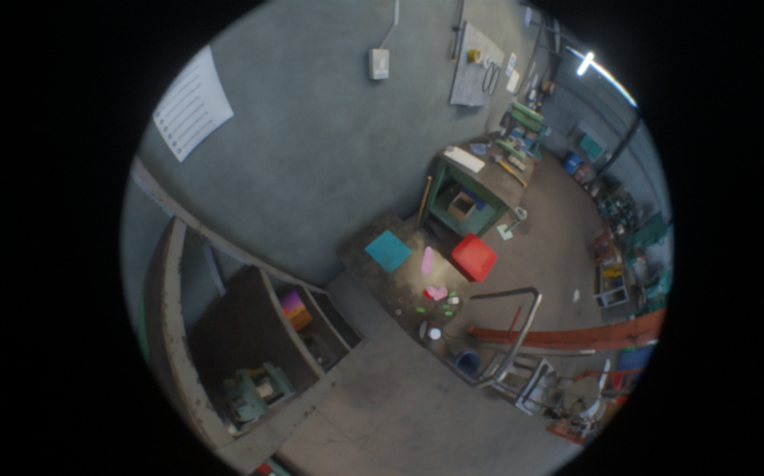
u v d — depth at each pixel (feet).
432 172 4.255
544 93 4.947
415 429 2.399
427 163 3.665
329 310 3.717
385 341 3.760
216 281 1.123
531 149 11.168
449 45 0.998
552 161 11.079
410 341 3.776
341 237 3.337
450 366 1.574
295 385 0.973
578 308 3.808
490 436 1.885
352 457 1.627
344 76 0.955
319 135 1.389
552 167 10.057
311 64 0.640
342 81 0.997
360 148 1.981
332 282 4.452
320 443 1.797
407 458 1.715
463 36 0.814
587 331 0.744
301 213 2.044
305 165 1.558
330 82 0.932
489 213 5.170
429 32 0.720
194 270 0.866
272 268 1.905
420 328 2.404
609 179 6.037
